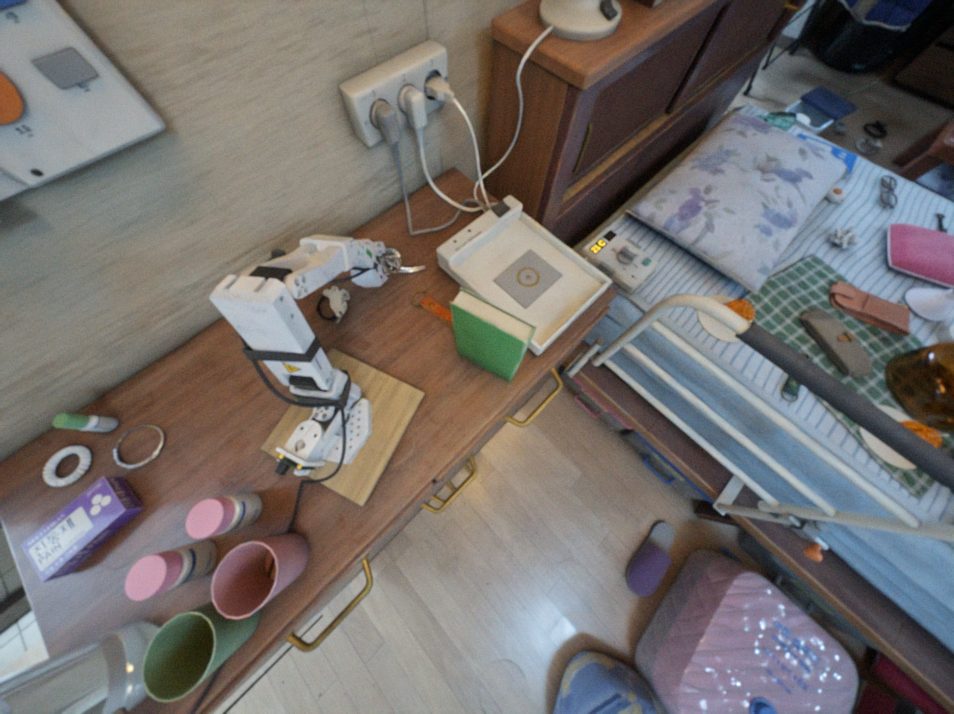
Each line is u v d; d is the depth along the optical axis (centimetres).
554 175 54.7
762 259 71.7
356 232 59.6
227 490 42.5
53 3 23.0
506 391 48.1
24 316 36.0
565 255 55.7
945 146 133.2
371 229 59.9
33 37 23.2
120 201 35.0
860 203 90.0
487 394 47.9
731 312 44.5
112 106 27.9
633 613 97.1
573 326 52.4
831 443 64.5
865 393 68.5
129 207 35.8
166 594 38.2
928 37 203.4
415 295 54.4
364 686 90.1
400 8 41.2
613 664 87.9
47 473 42.5
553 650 93.5
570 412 120.4
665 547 102.4
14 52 23.1
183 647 33.2
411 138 55.9
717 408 74.8
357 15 38.5
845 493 64.8
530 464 113.1
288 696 89.2
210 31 31.2
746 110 105.3
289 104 39.8
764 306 76.6
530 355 50.4
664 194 78.6
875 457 63.4
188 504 41.9
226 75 34.1
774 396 68.4
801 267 81.0
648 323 57.0
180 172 36.9
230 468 43.6
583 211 79.1
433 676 91.1
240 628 33.8
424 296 54.4
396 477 43.3
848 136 182.4
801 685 75.6
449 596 98.2
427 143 59.2
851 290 76.1
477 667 91.9
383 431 44.7
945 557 59.1
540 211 63.3
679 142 100.3
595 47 41.8
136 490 42.5
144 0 27.4
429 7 43.5
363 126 44.6
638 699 79.1
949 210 89.1
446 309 51.9
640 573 97.3
